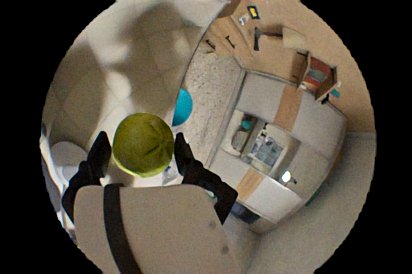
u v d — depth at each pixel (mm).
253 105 1402
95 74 60
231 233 1827
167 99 235
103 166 53
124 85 129
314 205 816
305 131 935
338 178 483
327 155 676
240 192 1670
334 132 564
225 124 1696
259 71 1186
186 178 67
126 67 109
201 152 1689
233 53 575
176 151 103
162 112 244
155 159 84
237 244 1474
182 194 50
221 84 1204
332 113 549
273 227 1610
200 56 730
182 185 56
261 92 1284
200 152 1663
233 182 1750
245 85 1423
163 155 92
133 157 70
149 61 139
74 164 60
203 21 133
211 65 896
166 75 193
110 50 54
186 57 199
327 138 673
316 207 723
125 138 67
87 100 70
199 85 949
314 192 756
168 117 272
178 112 778
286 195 1128
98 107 101
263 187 1397
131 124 73
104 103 110
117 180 197
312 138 864
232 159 1730
